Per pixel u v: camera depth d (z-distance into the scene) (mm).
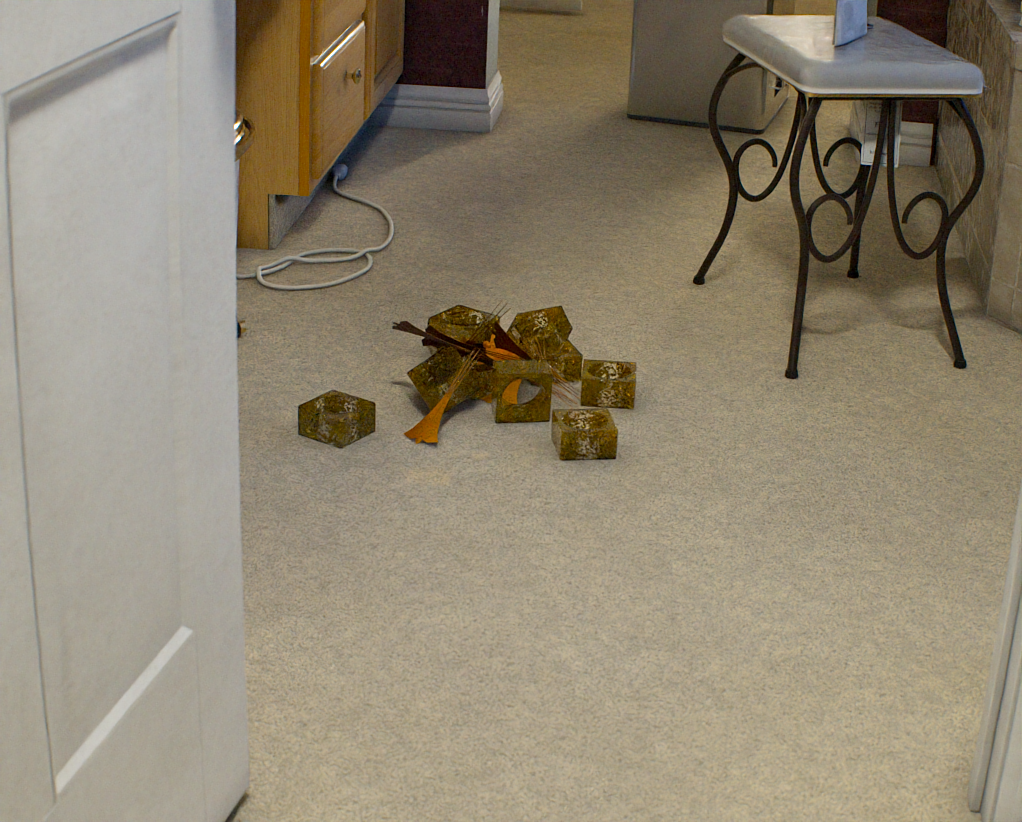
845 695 2096
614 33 5308
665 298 3275
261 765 1921
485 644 2172
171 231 1511
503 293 3263
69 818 1442
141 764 1577
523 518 2473
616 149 4156
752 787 1923
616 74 4832
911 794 1917
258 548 2362
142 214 1442
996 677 1826
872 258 3536
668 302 3257
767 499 2556
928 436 2775
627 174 3976
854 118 4353
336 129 3483
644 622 2234
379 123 4262
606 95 4615
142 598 1541
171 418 1568
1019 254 3163
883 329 3184
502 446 2679
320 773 1914
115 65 1366
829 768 1960
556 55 5008
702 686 2105
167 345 1539
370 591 2275
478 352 2805
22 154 1244
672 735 2010
